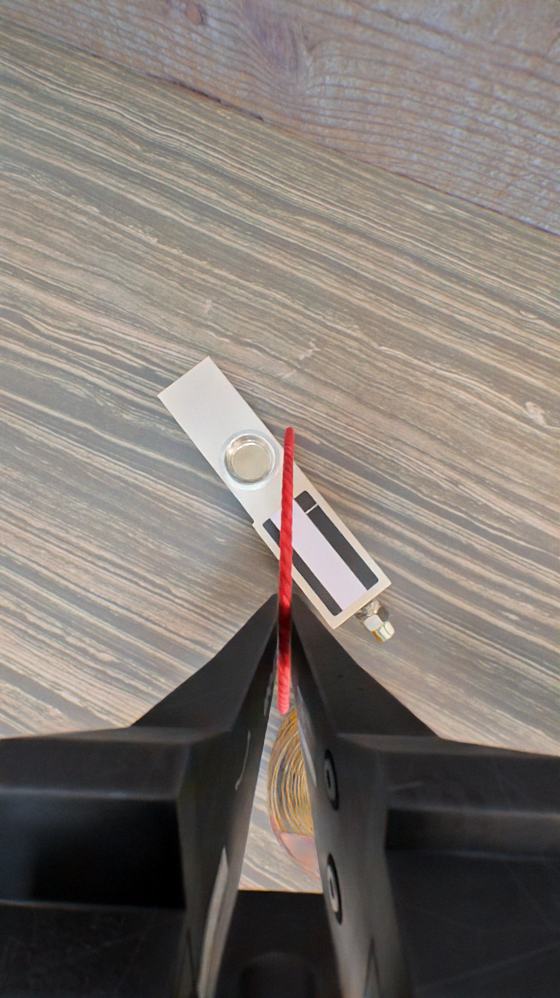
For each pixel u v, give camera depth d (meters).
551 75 0.164
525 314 0.221
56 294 0.235
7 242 0.240
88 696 0.209
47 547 0.219
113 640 0.212
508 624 0.204
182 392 0.191
